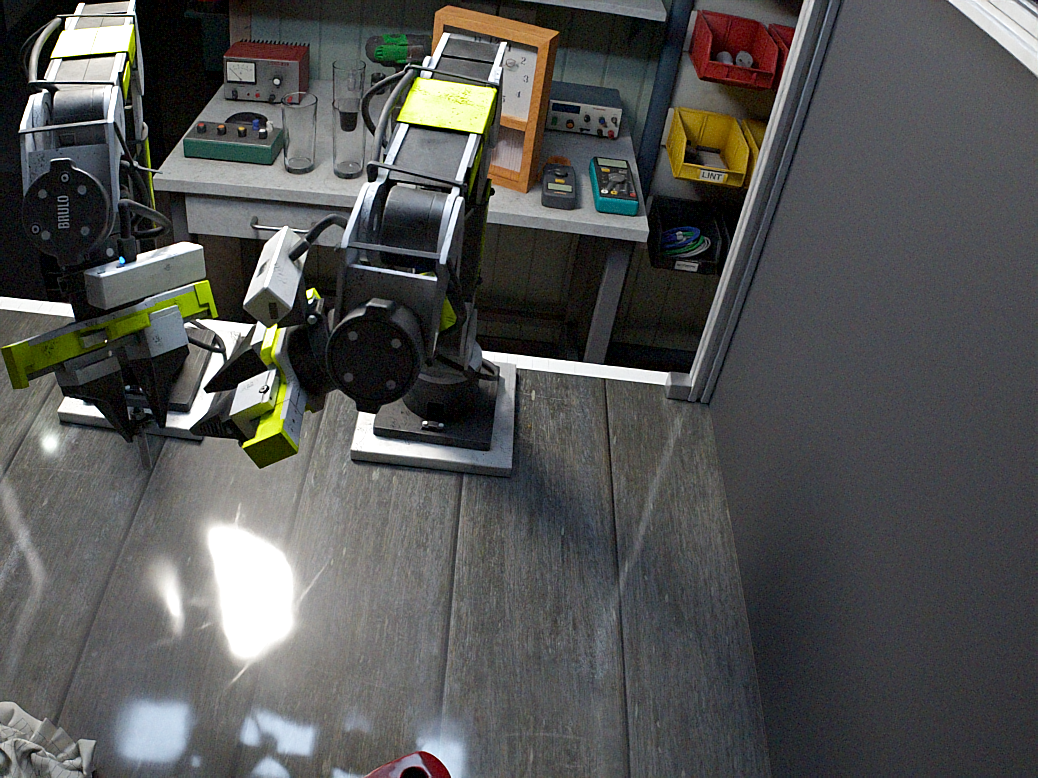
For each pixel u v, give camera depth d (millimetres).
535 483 1044
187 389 1030
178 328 675
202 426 638
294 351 623
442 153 650
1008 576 480
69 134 588
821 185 860
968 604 519
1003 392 512
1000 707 463
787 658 804
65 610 810
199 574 874
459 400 1041
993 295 534
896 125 695
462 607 897
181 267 607
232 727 754
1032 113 496
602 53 2003
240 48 1858
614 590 941
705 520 1036
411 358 555
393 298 582
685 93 1968
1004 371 513
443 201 592
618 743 802
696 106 1989
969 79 576
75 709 733
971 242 566
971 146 572
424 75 725
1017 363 500
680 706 841
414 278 577
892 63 707
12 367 574
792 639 800
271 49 1872
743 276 1062
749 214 1003
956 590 536
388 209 585
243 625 838
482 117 686
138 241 906
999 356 521
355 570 912
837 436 764
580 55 2007
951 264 592
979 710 484
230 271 2732
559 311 2503
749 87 1772
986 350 537
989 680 480
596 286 2445
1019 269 505
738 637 913
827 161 848
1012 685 456
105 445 984
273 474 994
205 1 1900
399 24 1954
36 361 584
